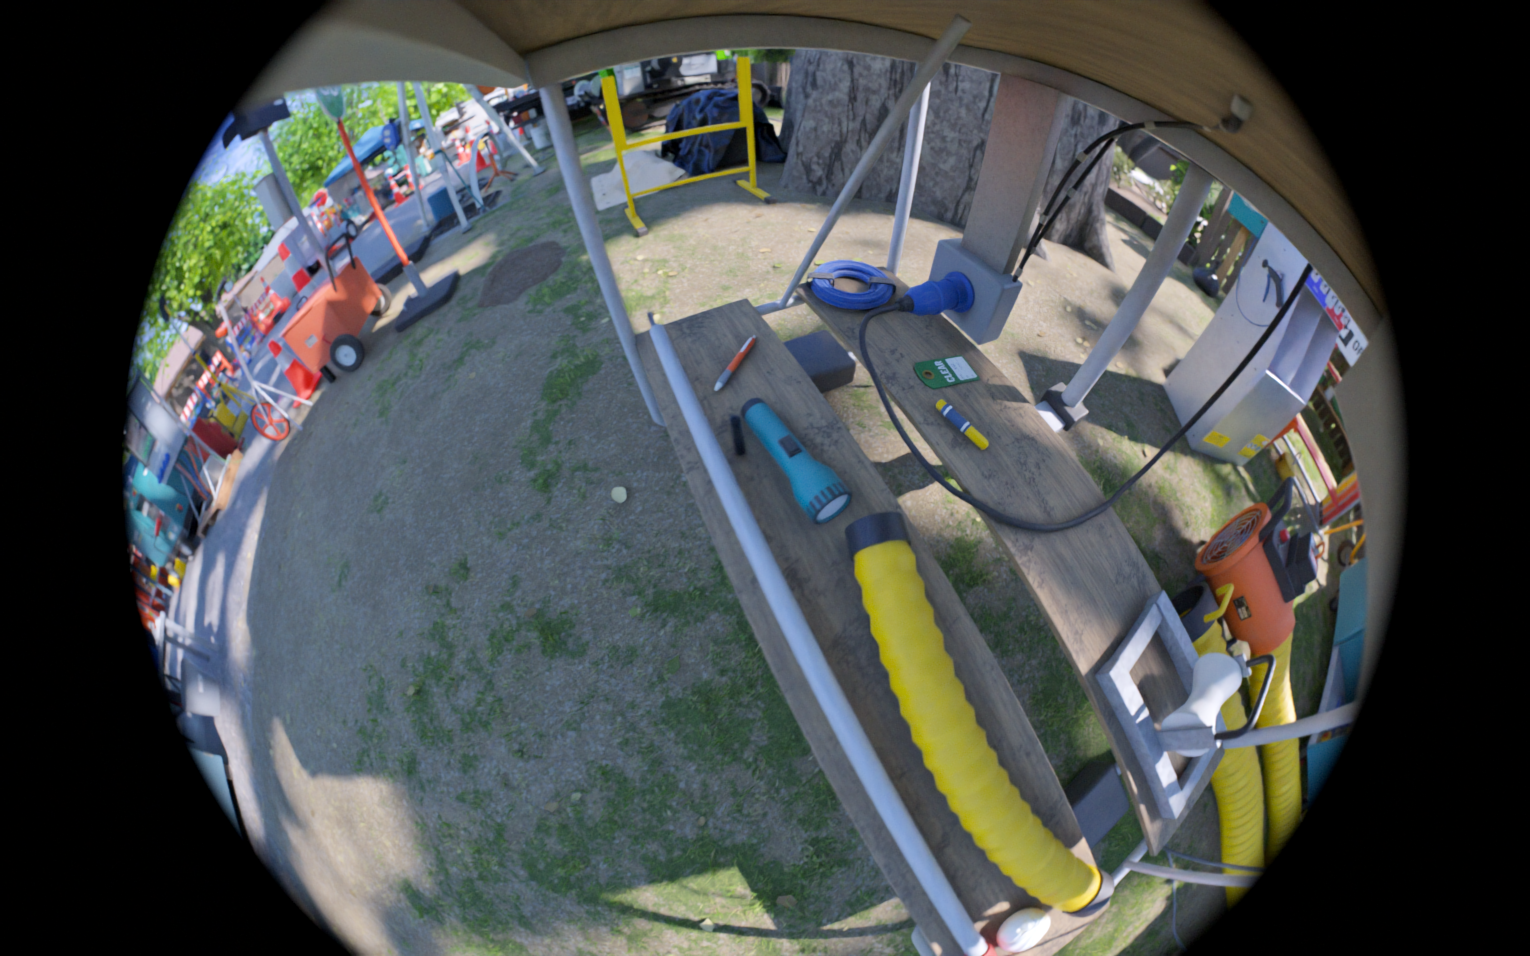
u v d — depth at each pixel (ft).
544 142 12.888
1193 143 0.424
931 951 0.715
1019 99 0.936
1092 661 1.110
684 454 1.709
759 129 6.123
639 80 8.782
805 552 1.458
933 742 0.910
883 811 0.852
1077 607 1.243
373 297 4.232
